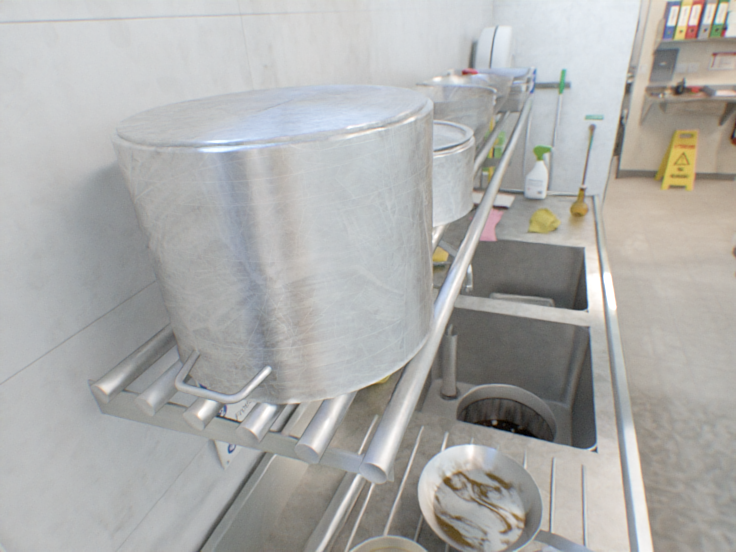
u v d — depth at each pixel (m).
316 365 0.412
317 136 0.328
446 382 1.628
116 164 0.527
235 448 0.797
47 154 0.453
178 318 0.432
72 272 0.492
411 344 0.469
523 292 2.091
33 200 0.446
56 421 0.496
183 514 0.710
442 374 1.728
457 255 0.669
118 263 0.545
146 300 0.592
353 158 0.340
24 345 0.455
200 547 0.761
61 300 0.485
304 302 0.380
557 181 3.328
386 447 0.377
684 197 4.648
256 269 0.362
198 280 0.381
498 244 2.032
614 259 3.623
